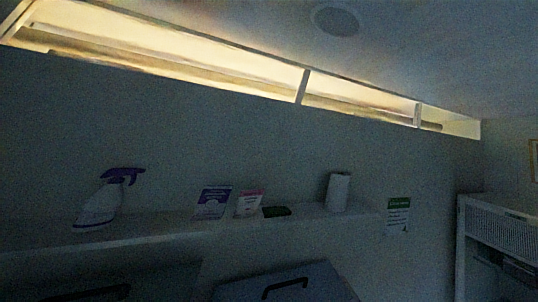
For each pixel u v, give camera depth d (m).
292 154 0.984
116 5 0.741
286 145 0.976
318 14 0.650
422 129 1.569
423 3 0.563
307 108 1.085
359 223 1.120
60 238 0.492
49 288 0.522
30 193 0.573
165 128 0.750
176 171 0.747
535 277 1.014
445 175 1.600
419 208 1.387
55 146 0.609
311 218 0.791
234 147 0.859
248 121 0.904
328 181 1.062
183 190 0.749
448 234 1.505
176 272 0.628
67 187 0.609
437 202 1.497
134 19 0.786
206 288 0.739
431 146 1.565
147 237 0.539
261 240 0.856
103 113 0.673
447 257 1.458
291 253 0.911
